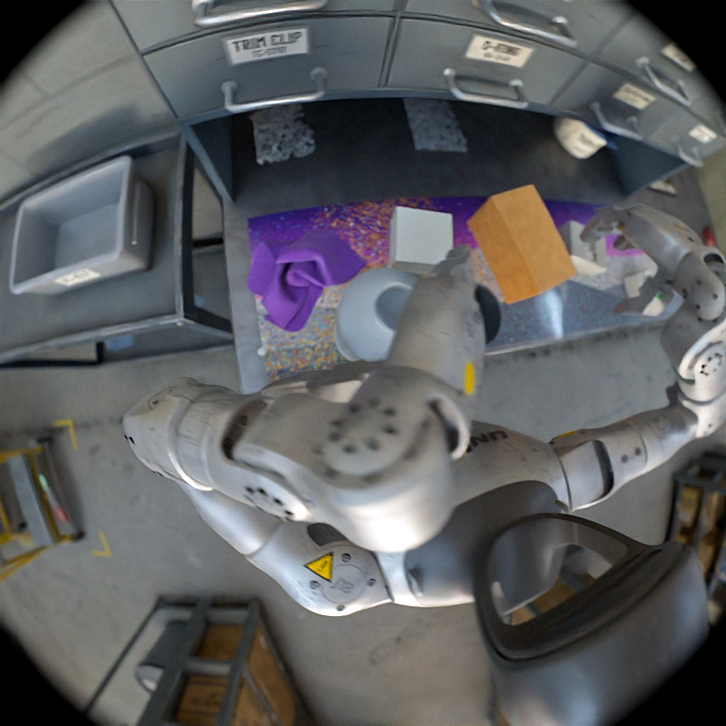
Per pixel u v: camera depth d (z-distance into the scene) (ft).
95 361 3.405
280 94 0.776
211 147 1.059
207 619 3.839
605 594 0.300
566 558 4.453
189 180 1.640
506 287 1.471
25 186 1.490
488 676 4.609
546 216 1.255
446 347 0.475
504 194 1.235
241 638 3.284
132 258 1.434
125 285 1.640
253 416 0.560
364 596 0.707
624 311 0.872
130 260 1.431
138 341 3.605
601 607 0.250
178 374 4.207
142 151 1.584
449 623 4.526
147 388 4.157
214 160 1.102
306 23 0.522
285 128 1.435
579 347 4.778
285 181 1.450
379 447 0.338
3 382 3.827
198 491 0.693
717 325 0.461
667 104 0.664
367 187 1.486
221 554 4.211
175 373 4.202
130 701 3.822
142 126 1.554
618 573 0.336
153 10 0.353
